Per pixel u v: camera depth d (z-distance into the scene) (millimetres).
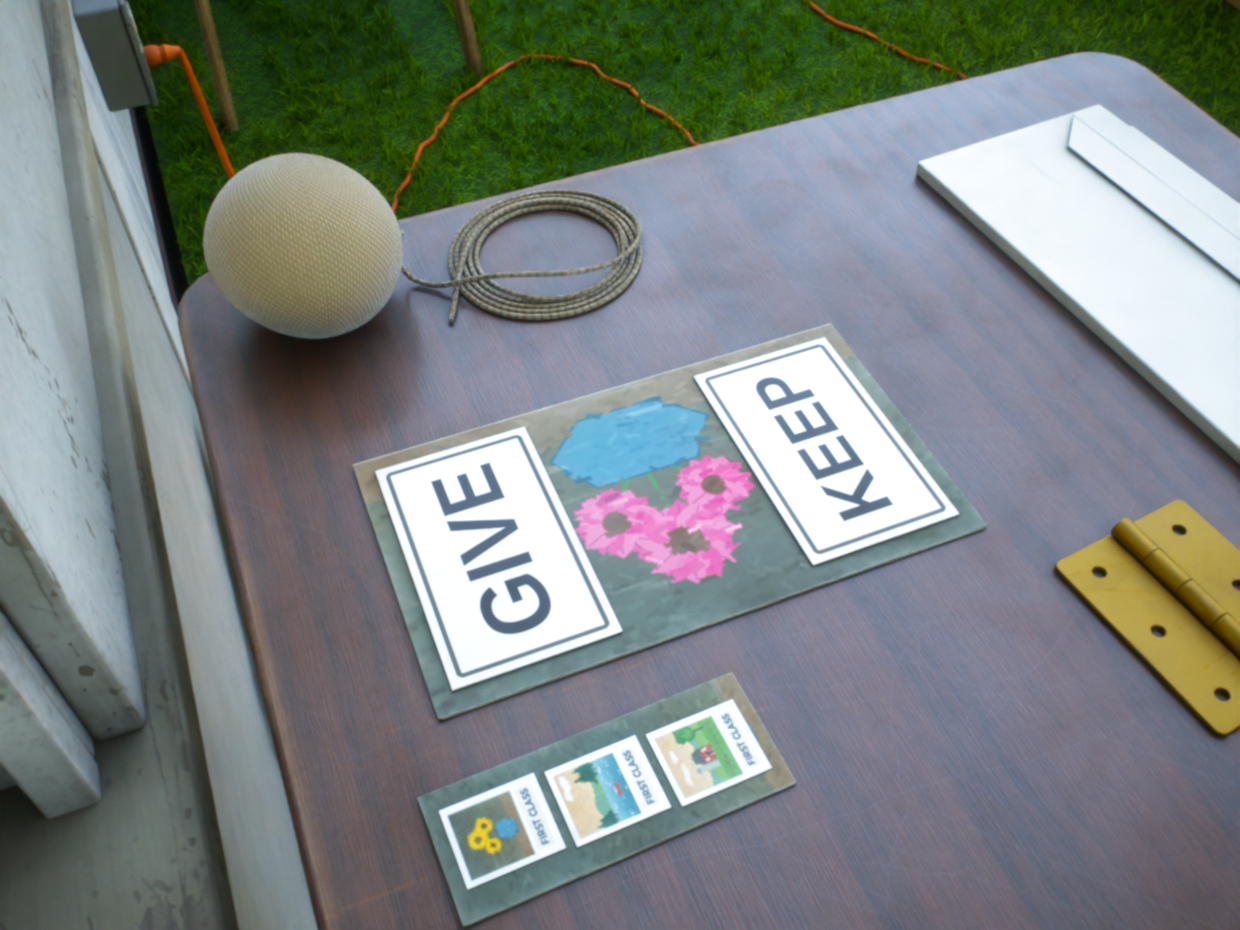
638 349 487
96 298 561
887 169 566
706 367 477
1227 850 343
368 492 437
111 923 365
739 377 471
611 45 2058
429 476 440
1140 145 563
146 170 1859
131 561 458
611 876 342
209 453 454
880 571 411
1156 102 601
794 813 354
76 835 385
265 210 447
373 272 466
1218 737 367
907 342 487
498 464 443
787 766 364
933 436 452
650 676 386
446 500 432
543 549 417
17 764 363
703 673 386
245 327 500
